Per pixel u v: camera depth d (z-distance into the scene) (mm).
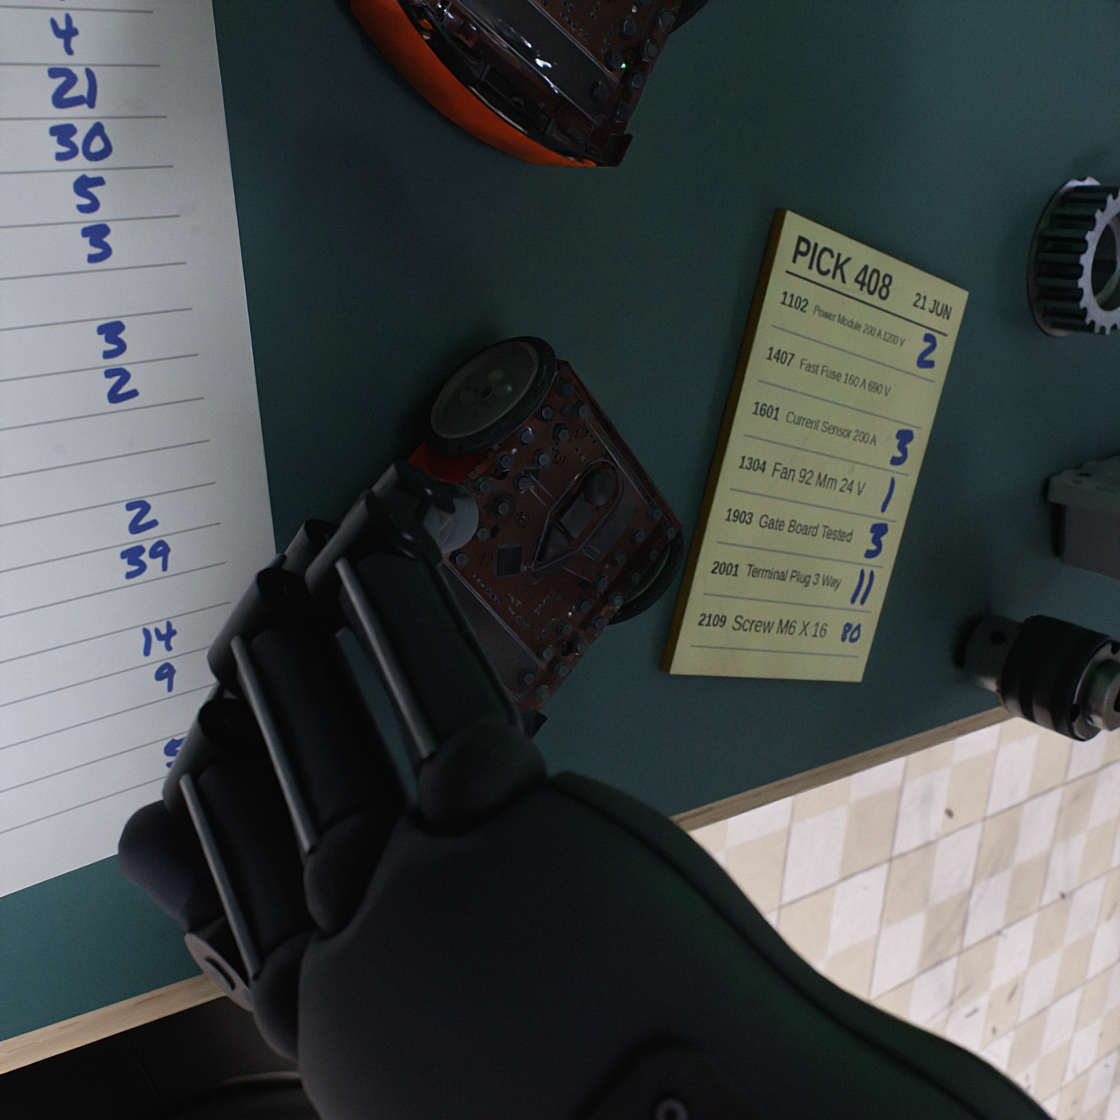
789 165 355
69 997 278
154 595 253
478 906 110
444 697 124
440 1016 110
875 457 410
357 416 286
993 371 450
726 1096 101
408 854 116
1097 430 511
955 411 441
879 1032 107
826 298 373
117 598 248
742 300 357
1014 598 503
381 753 134
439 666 128
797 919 1994
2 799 244
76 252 226
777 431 375
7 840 247
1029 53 414
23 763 245
